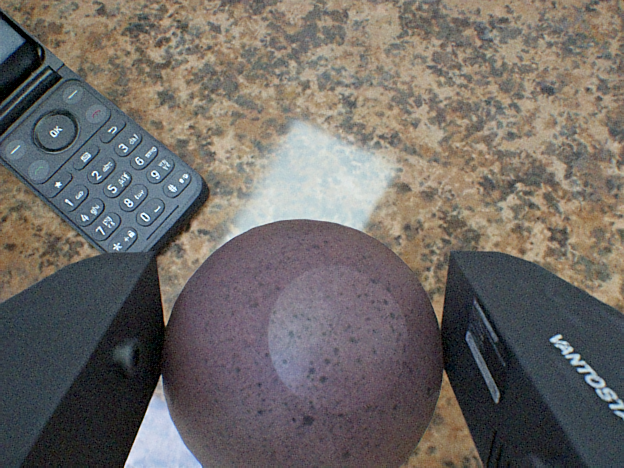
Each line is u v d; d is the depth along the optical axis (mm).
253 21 216
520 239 189
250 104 206
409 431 86
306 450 79
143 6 219
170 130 203
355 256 88
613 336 74
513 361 70
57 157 192
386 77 207
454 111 203
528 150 198
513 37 211
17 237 193
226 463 85
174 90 208
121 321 80
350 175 197
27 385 63
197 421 85
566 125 200
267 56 211
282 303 80
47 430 57
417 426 87
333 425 77
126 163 191
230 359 80
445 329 104
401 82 207
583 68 207
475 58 209
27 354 69
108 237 184
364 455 82
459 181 195
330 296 80
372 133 201
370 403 78
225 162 199
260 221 193
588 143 198
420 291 95
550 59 208
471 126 201
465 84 206
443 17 214
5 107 194
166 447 173
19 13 219
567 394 62
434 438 172
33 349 70
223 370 80
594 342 72
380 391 79
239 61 211
